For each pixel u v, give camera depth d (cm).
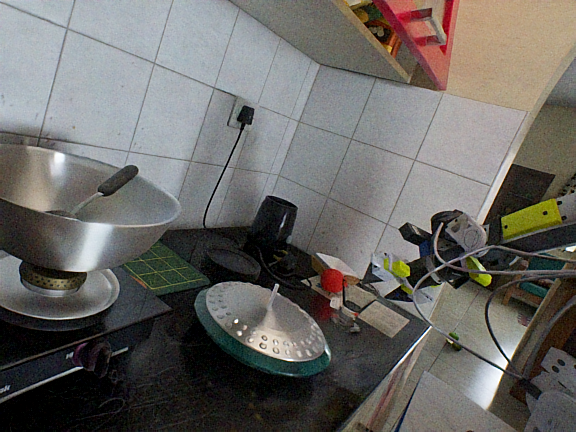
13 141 68.2
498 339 376.8
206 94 98.1
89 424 41.9
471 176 102.2
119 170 58.1
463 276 73.7
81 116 75.8
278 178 138.5
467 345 334.2
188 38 87.6
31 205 52.1
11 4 60.2
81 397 44.8
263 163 129.2
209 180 111.6
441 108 107.7
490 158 99.8
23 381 38.1
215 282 85.3
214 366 58.4
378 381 69.5
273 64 113.5
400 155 113.7
